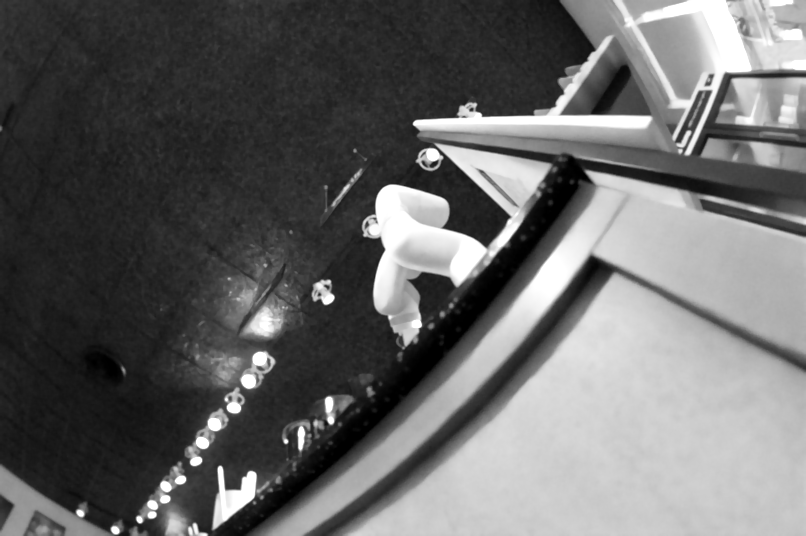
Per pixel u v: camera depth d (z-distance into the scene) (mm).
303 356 2740
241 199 2388
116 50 1843
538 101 3056
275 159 2428
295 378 2752
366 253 2778
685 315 166
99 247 2009
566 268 254
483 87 2860
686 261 173
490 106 2909
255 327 2569
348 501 224
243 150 2338
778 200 177
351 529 212
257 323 2567
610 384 176
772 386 95
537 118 506
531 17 2896
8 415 1517
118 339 2137
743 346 123
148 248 2173
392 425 268
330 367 2849
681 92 2769
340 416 286
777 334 100
